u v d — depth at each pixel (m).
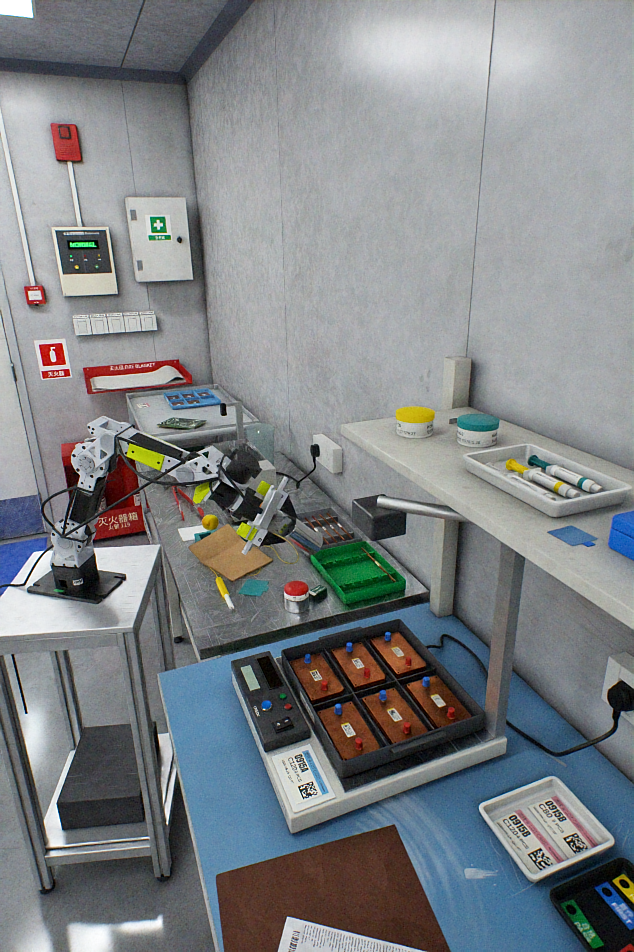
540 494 0.762
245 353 2.908
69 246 3.140
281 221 2.164
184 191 3.328
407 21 1.279
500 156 1.078
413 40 1.269
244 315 2.819
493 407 1.200
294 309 2.178
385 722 1.052
